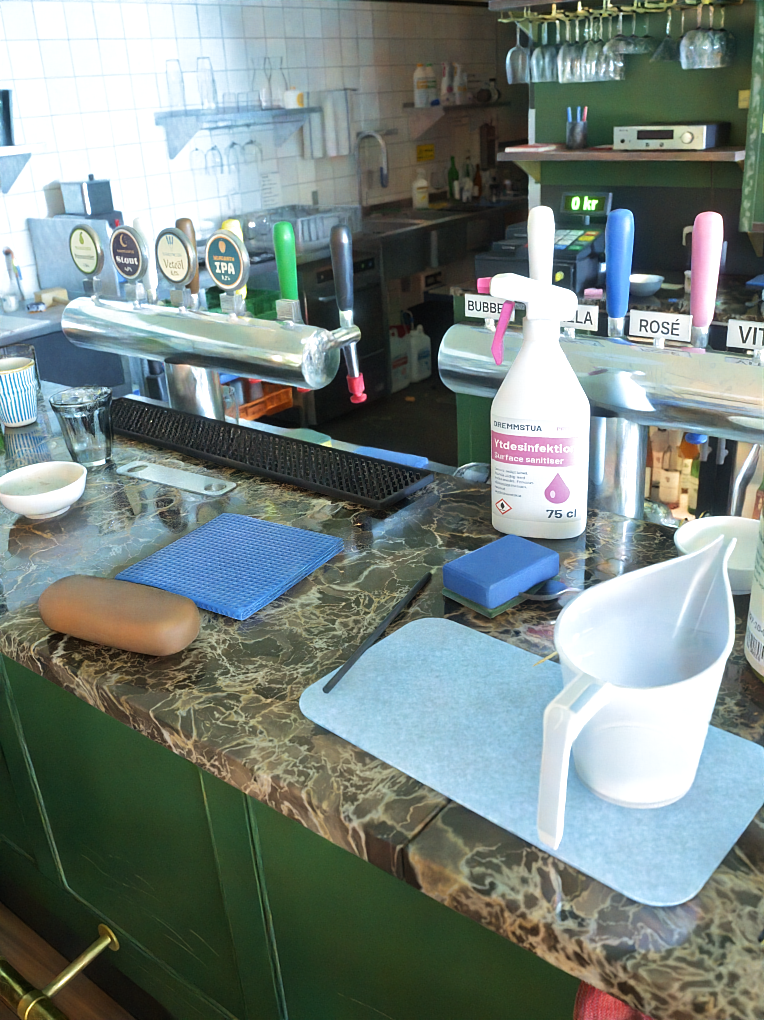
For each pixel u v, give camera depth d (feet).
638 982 1.519
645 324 3.010
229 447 3.861
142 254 4.477
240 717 2.219
